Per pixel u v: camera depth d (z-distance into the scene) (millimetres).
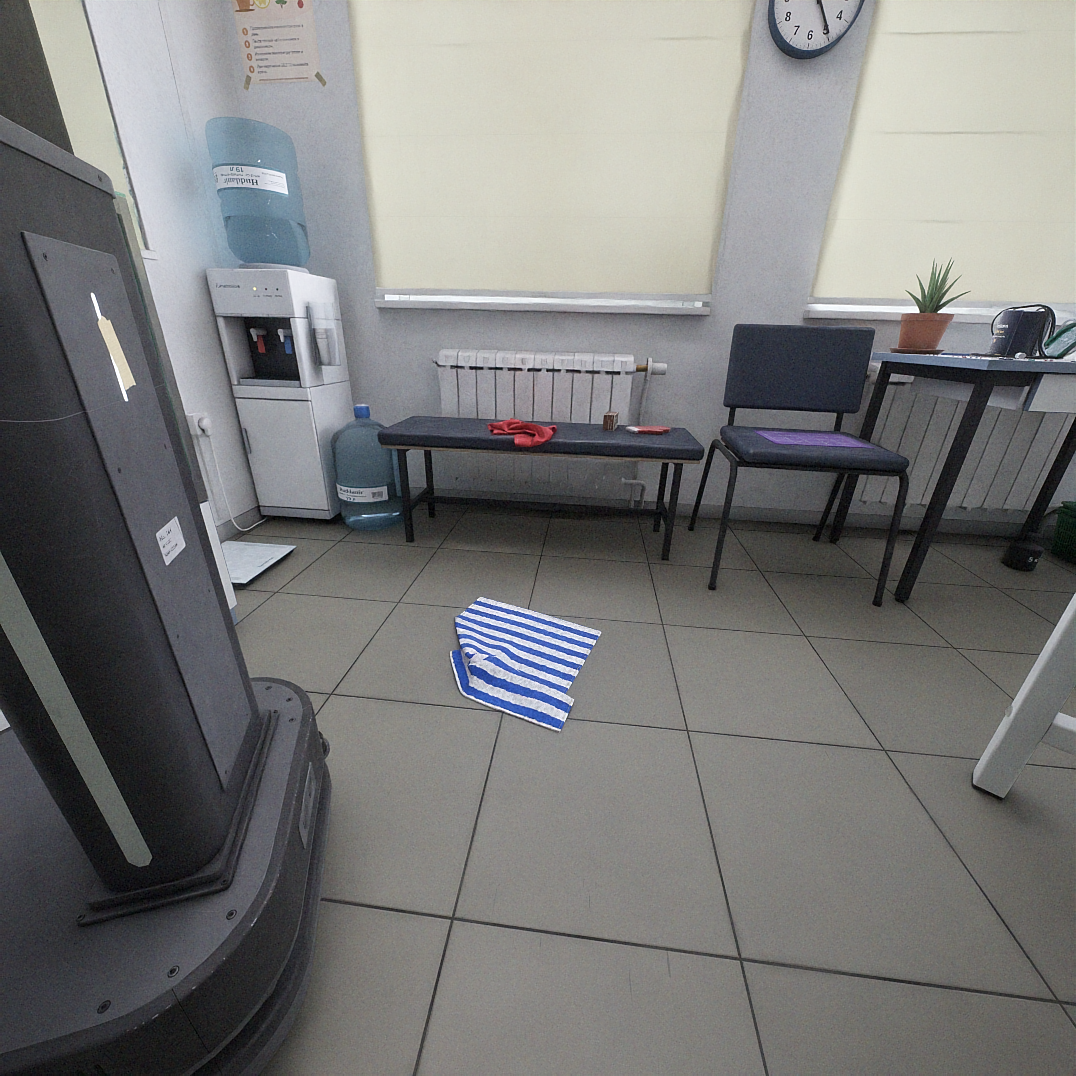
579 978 601
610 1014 569
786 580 1619
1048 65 1441
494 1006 573
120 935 425
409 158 1722
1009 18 1410
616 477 2024
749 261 1750
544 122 1637
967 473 1860
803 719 1025
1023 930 661
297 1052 531
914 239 1653
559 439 1581
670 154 1634
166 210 1468
